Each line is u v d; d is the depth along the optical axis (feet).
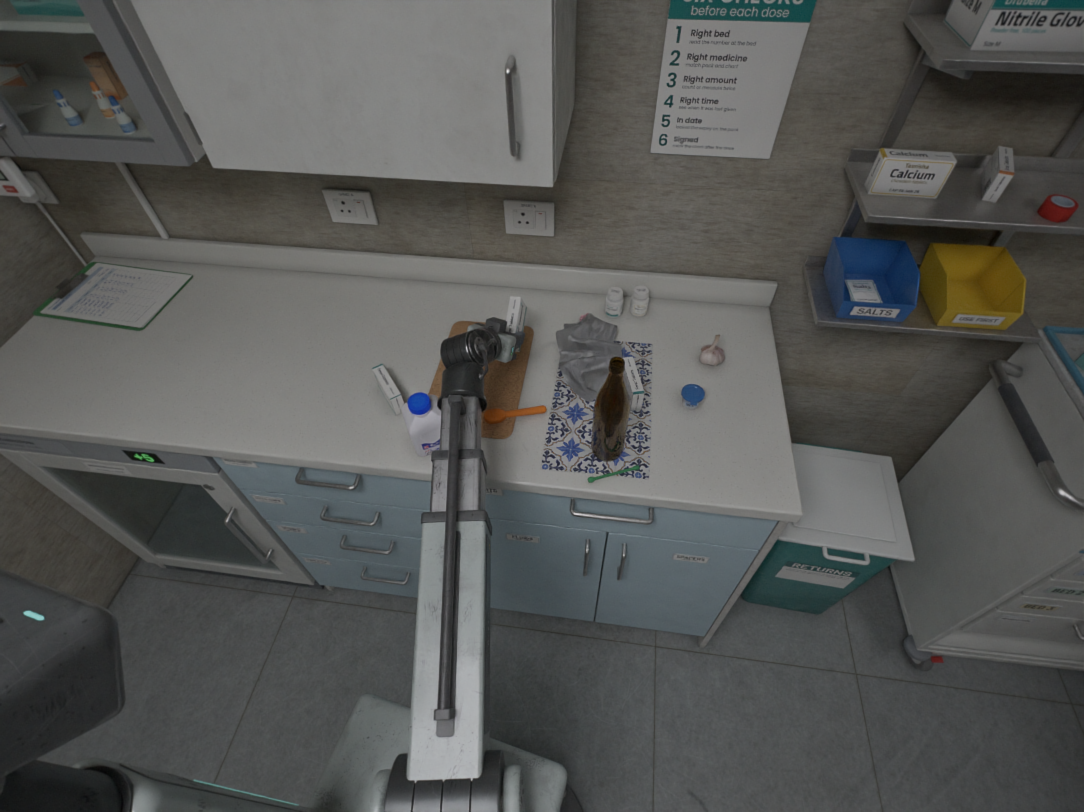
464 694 2.350
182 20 2.639
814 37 3.232
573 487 3.612
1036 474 4.038
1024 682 5.538
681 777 5.099
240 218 4.786
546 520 4.120
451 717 2.237
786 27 3.196
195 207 4.762
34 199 4.762
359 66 2.688
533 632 5.924
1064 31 2.612
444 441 2.926
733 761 5.169
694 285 4.586
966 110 3.409
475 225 4.516
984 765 5.114
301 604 6.156
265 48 2.684
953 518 4.910
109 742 5.357
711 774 5.109
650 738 5.296
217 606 6.159
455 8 2.447
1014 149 3.539
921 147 3.605
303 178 4.403
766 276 4.506
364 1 2.474
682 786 5.056
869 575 5.019
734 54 3.334
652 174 3.989
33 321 4.711
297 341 4.502
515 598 5.441
